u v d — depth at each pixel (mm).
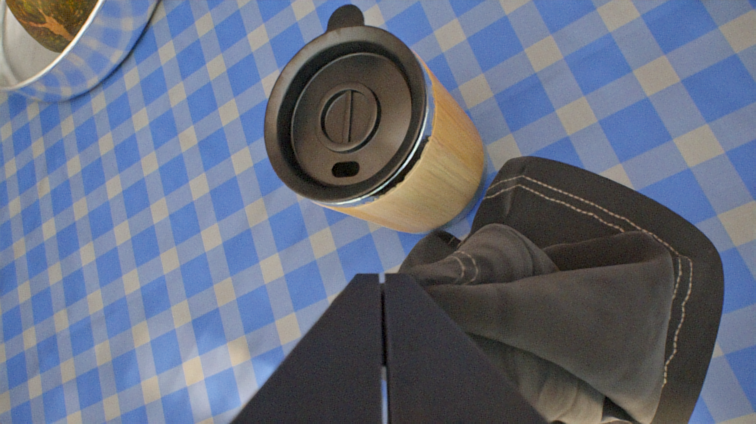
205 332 379
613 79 285
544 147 295
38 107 514
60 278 458
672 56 274
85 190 462
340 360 83
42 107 511
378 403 72
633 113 278
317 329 93
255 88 396
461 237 308
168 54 444
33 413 444
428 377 78
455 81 326
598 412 218
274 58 393
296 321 347
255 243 372
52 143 495
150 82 449
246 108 397
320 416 70
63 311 449
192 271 393
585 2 299
